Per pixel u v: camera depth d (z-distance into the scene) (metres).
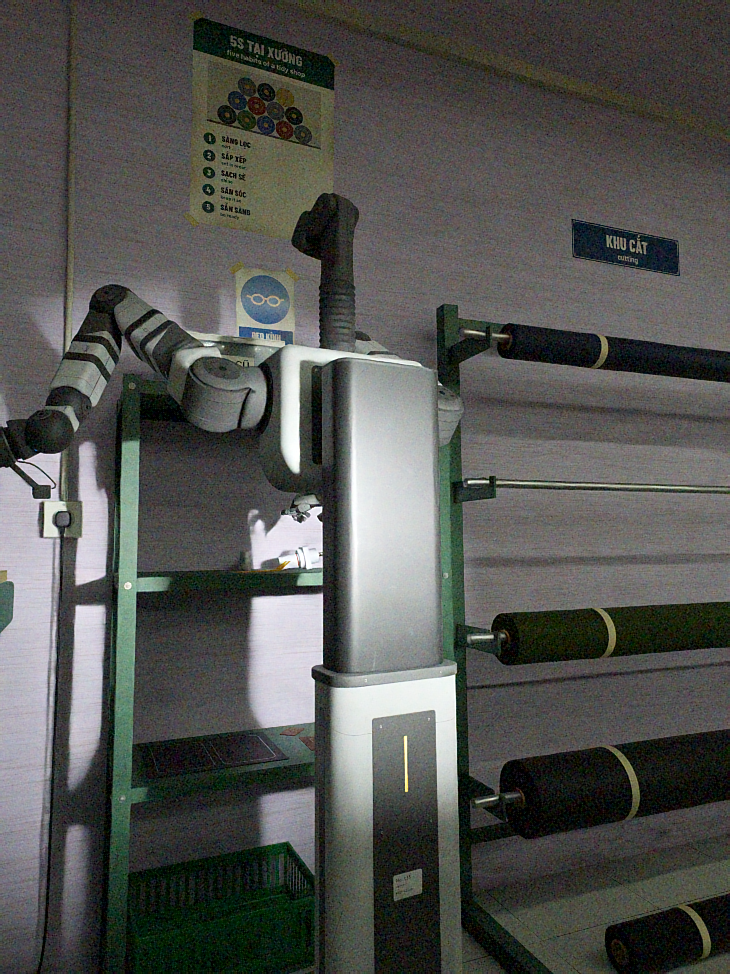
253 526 1.874
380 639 0.977
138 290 1.810
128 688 1.398
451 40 2.234
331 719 0.941
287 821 1.842
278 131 2.004
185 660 1.775
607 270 2.451
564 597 2.257
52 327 1.721
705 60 2.734
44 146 1.753
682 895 2.021
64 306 1.737
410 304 2.127
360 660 0.959
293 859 1.747
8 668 1.621
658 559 2.427
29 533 1.661
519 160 2.339
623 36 2.574
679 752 1.933
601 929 1.845
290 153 2.012
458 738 1.928
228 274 1.909
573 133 2.442
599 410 2.383
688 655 2.441
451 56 2.243
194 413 1.089
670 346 2.084
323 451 1.025
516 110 2.352
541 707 2.185
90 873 1.652
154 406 1.731
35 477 1.677
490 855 2.069
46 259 1.730
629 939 1.632
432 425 1.051
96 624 1.701
